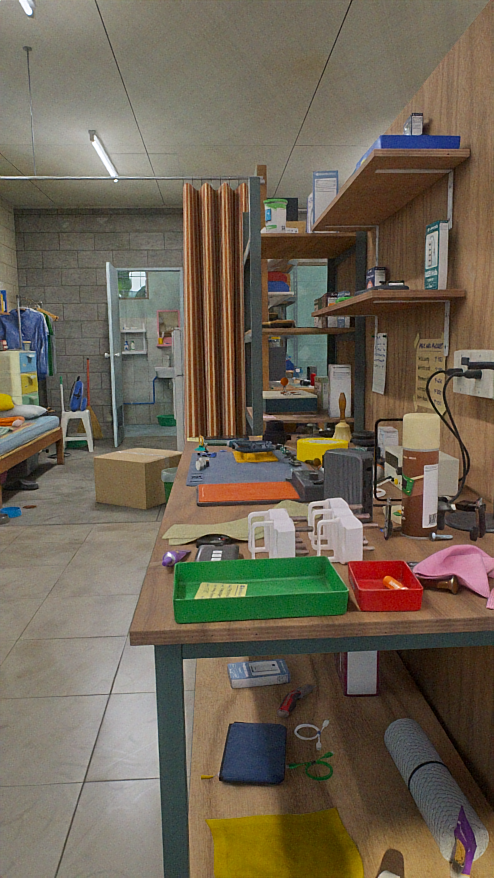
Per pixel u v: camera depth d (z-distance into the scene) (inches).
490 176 47.22
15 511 159.69
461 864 38.78
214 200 145.14
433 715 59.77
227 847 44.12
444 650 59.34
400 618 27.91
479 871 41.87
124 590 109.92
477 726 52.03
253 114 176.10
